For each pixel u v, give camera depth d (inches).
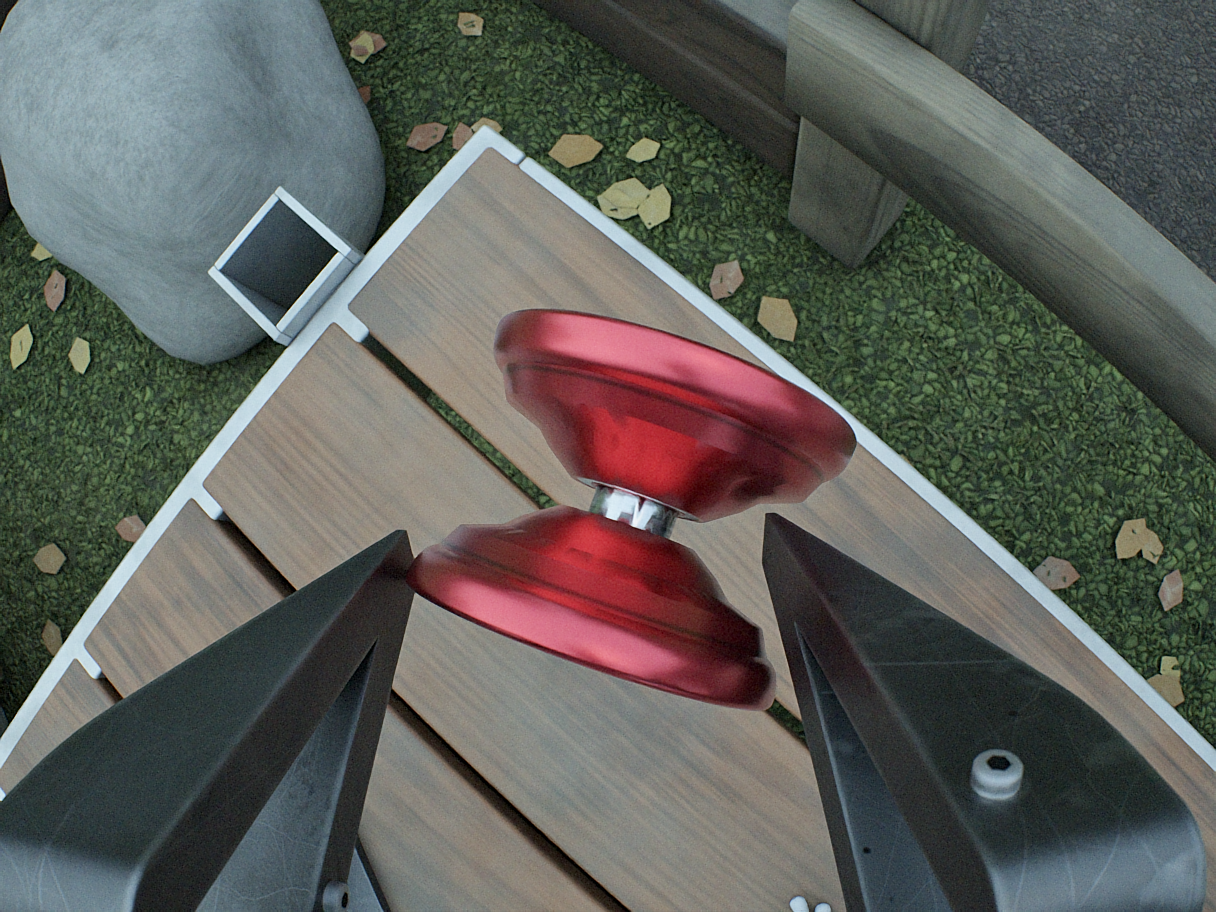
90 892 2.43
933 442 37.67
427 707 18.29
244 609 19.17
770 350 18.10
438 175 19.71
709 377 4.17
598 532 4.64
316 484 19.24
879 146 24.18
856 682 3.60
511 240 19.19
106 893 2.43
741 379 4.19
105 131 31.67
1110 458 36.13
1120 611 35.47
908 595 3.97
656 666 4.05
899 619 3.78
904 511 17.26
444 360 19.11
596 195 41.34
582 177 41.34
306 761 4.26
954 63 24.06
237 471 19.59
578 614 4.08
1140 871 2.26
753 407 4.23
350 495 19.08
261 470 19.49
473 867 17.73
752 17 29.84
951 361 37.92
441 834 17.92
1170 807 2.38
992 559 16.91
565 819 17.58
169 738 3.18
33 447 45.01
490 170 19.47
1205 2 37.67
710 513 4.94
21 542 44.49
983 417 37.43
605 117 41.74
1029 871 2.31
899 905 3.60
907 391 38.09
